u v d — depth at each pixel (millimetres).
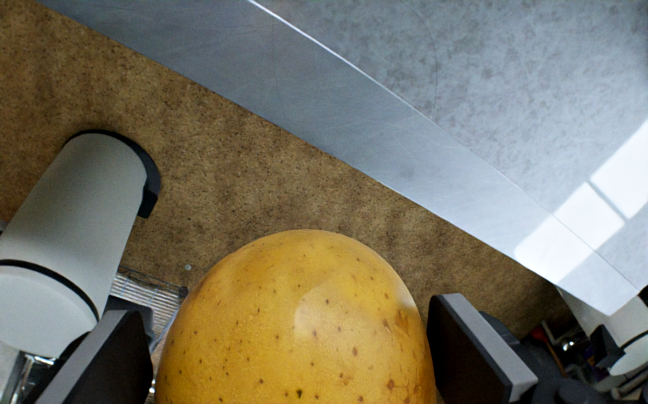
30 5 833
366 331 72
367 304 74
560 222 302
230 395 69
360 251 84
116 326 76
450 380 81
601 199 294
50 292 677
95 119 1070
